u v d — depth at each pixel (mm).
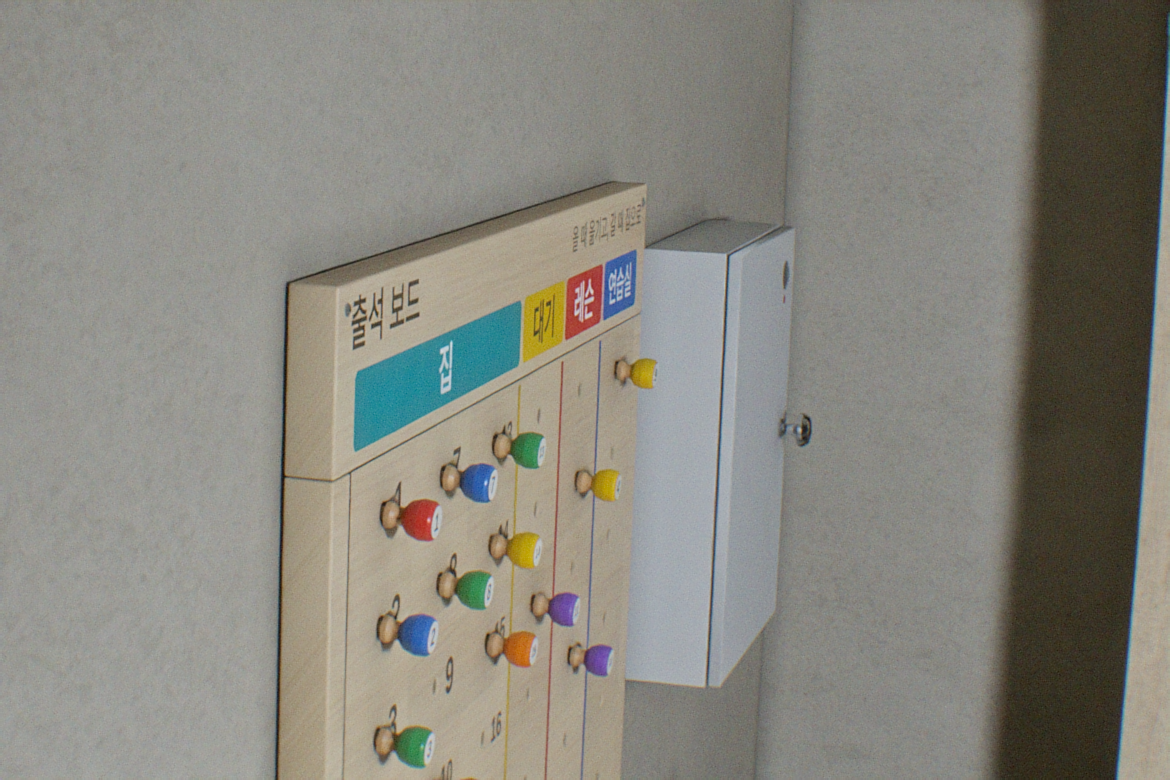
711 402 2290
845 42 3030
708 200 2593
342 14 1487
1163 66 2927
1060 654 3013
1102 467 2982
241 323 1360
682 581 2310
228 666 1368
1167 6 2920
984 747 3047
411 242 1640
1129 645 2626
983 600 3034
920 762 3070
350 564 1457
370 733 1510
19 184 1095
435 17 1662
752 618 2457
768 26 2878
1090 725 3008
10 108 1083
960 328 3018
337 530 1431
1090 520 2991
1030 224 2985
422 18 1635
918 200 3020
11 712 1112
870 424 3057
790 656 3106
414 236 1646
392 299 1503
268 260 1393
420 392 1567
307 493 1425
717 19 2585
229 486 1356
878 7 3016
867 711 3084
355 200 1529
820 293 3062
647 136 2298
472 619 1712
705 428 2293
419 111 1640
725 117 2656
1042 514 3007
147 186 1229
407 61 1610
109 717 1217
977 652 3041
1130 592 2984
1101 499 2985
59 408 1146
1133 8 2932
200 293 1302
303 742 1438
